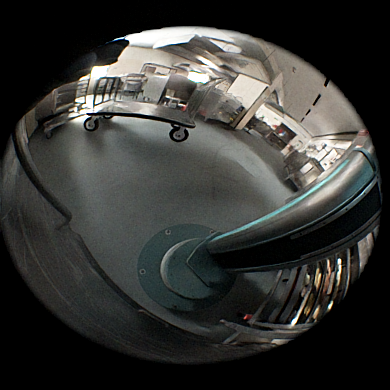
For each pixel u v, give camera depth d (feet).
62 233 0.454
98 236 1.438
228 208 2.870
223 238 1.299
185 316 1.067
